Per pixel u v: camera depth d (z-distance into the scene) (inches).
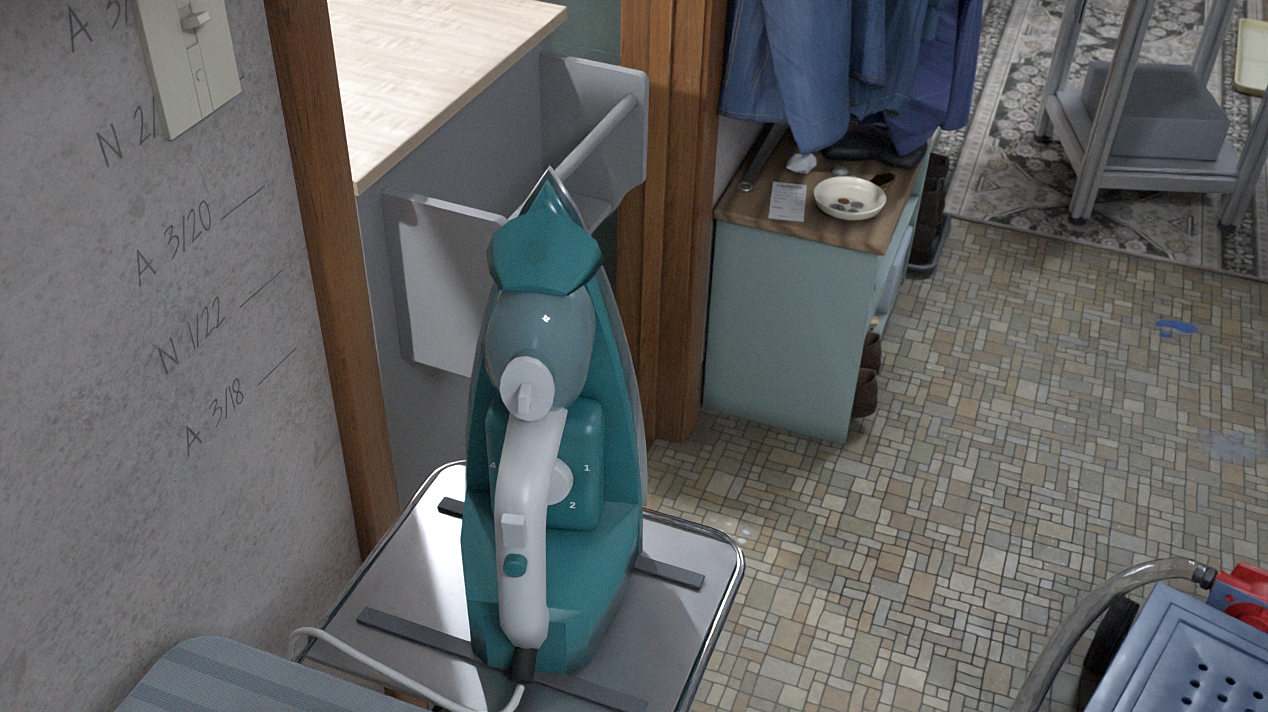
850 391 84.87
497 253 26.42
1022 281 105.02
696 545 33.37
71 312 26.65
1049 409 91.71
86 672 30.19
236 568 35.59
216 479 33.50
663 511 82.39
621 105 55.90
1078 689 71.75
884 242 76.92
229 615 35.86
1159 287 104.79
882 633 74.67
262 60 30.88
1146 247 109.17
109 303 27.72
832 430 87.55
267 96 31.45
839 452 87.42
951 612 76.10
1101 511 83.36
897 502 83.59
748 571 78.36
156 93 27.34
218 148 30.07
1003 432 89.54
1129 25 99.68
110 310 27.81
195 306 30.74
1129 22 99.57
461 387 59.19
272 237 33.21
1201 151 109.50
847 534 81.12
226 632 35.93
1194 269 107.11
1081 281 105.23
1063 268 106.75
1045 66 138.92
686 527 33.98
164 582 32.37
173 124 27.97
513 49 53.73
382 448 41.57
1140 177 108.47
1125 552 80.43
